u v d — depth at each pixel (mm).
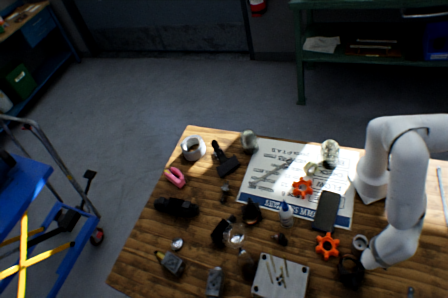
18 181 1786
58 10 3940
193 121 2875
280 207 1015
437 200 957
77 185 1995
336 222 1009
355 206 1027
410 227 657
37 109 3874
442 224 909
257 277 926
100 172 2781
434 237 892
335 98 2561
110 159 2856
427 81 2400
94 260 2204
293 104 2652
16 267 1708
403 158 602
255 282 918
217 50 3503
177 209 1160
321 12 2580
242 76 3107
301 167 1182
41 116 3729
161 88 3373
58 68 4475
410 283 836
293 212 1073
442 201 949
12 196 1714
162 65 3678
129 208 2422
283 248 1006
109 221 2395
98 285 2067
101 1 3704
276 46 2997
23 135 3575
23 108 4013
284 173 1185
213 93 3062
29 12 3676
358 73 2674
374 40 2147
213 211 1167
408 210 636
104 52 4345
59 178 2888
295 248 995
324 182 1114
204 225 1140
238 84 3043
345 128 2336
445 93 2277
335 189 1085
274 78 2946
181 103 3103
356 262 892
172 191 1284
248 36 3050
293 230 1035
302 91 2536
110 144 2996
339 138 2293
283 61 3075
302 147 1241
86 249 2284
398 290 833
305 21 2697
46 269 2263
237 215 1128
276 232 1047
